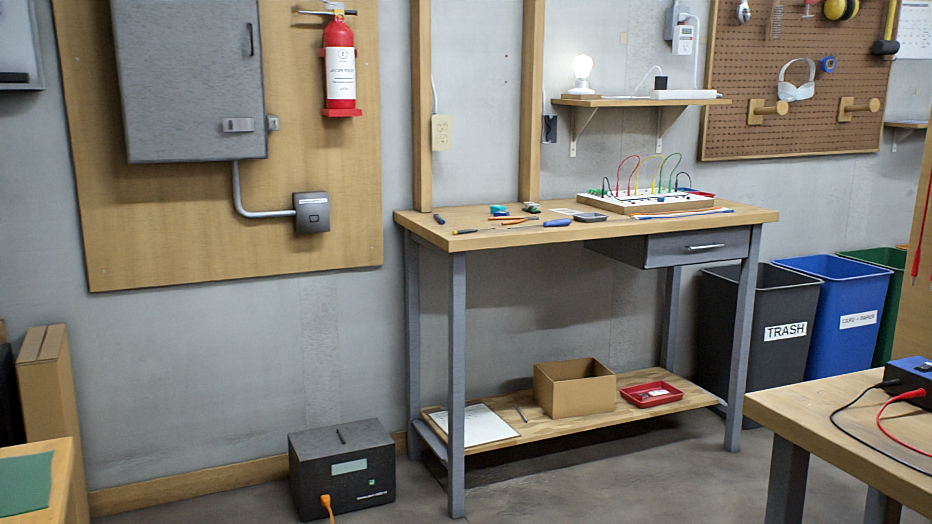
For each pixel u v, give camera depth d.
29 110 2.055
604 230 2.284
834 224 3.369
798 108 3.100
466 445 2.436
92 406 2.294
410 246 2.509
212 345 2.394
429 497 2.476
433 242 2.196
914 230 1.260
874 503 1.320
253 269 2.372
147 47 2.009
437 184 2.572
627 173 2.870
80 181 2.125
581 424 2.595
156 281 2.266
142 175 2.184
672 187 2.970
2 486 0.926
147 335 2.309
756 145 3.058
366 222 2.483
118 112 2.123
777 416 1.140
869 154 3.352
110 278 2.214
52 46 2.042
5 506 0.883
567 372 2.805
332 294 2.512
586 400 2.649
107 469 2.355
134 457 2.379
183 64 2.052
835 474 2.647
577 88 2.588
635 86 2.795
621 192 2.735
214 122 2.116
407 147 2.499
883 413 1.137
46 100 2.065
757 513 2.407
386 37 2.388
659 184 2.708
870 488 1.324
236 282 2.378
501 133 2.623
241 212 2.289
